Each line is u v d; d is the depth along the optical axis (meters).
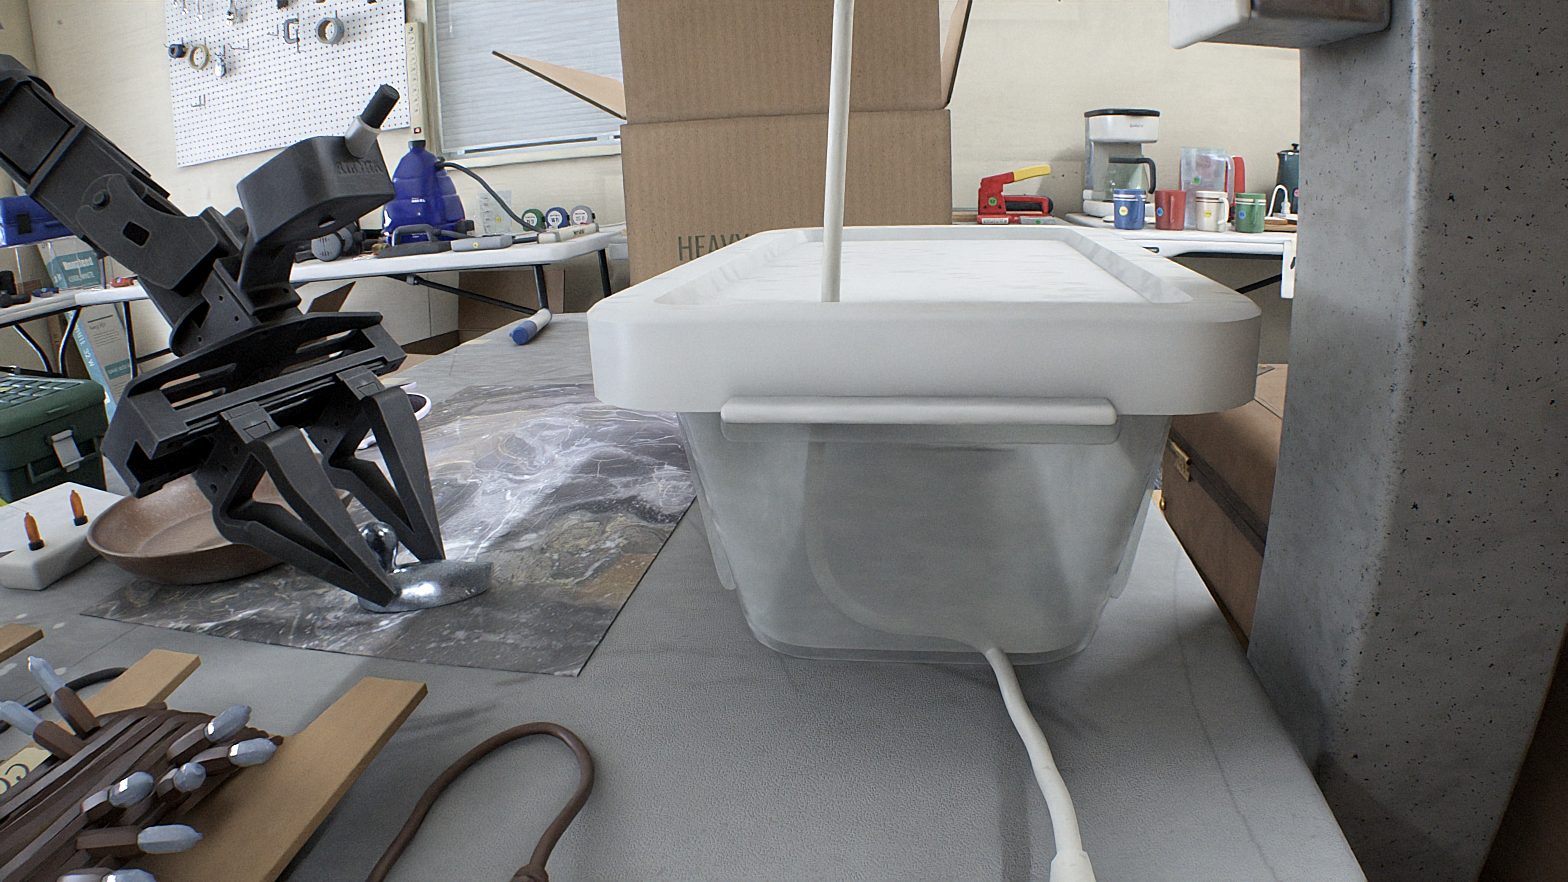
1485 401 0.218
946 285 0.324
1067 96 2.645
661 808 0.233
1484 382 0.216
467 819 0.227
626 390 0.248
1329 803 0.264
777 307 0.243
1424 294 0.213
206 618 0.335
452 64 2.904
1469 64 0.192
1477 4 0.187
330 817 0.224
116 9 2.938
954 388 0.231
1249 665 0.285
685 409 0.243
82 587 0.362
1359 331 0.245
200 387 0.308
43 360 2.706
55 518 0.646
